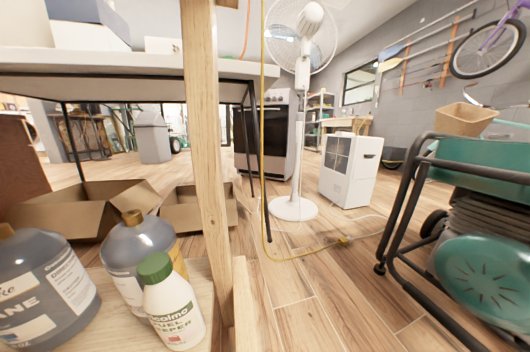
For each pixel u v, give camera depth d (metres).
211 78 0.178
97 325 0.194
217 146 0.219
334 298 0.435
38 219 0.471
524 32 0.866
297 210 0.933
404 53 1.973
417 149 0.349
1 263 0.123
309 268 0.553
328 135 1.095
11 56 0.267
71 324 0.172
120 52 0.331
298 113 0.812
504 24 0.950
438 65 1.613
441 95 1.633
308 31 0.628
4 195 0.490
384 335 0.332
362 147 0.856
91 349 0.167
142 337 0.190
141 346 0.180
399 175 2.010
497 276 0.236
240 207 1.016
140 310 0.187
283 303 0.423
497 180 0.235
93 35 0.312
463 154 0.282
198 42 0.161
